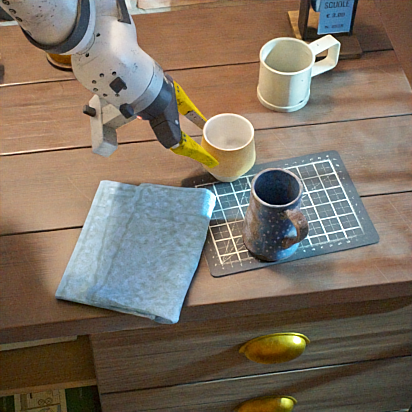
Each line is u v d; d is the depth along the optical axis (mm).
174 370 1285
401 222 1224
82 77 1049
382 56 1439
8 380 1337
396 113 1357
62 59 1405
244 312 1167
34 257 1186
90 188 1262
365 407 1477
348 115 1354
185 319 1161
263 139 1323
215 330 1213
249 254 1186
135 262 1161
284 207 1097
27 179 1273
